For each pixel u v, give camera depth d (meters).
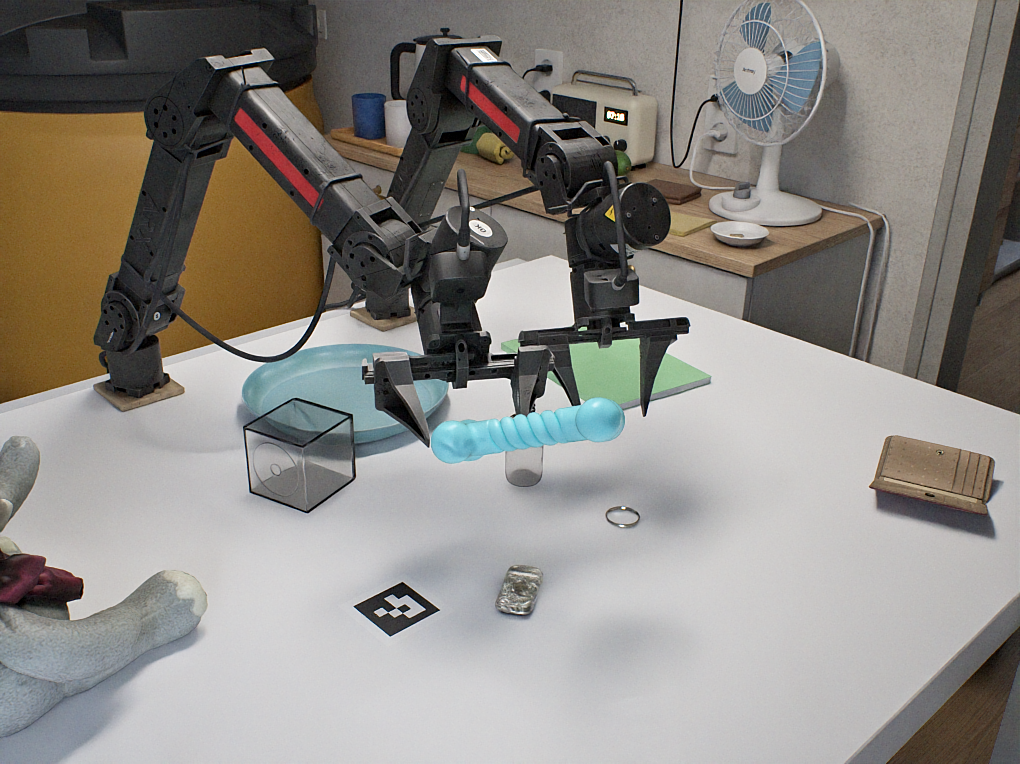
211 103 0.994
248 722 0.756
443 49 1.134
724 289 1.741
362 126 2.432
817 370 1.347
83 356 2.334
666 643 0.846
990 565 0.955
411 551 0.957
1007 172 3.698
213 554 0.947
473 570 0.932
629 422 1.202
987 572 0.945
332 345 1.315
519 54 2.534
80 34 2.047
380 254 0.961
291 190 0.990
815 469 1.111
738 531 0.998
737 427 1.196
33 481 0.764
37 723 0.751
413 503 1.033
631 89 2.240
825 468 1.113
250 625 0.856
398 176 1.305
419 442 1.148
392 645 0.837
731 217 1.897
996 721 1.960
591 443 1.154
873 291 2.035
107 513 1.005
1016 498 1.064
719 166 2.210
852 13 1.905
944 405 1.260
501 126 1.090
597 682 0.802
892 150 1.925
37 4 2.129
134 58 2.094
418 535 0.981
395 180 1.317
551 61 2.447
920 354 1.989
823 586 0.921
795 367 1.354
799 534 0.996
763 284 1.742
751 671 0.817
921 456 1.101
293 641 0.839
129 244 1.123
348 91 3.074
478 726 0.757
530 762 0.726
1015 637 2.187
